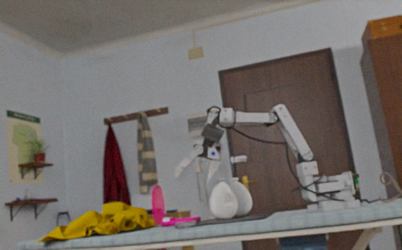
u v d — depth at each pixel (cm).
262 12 362.2
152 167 359.7
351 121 325.4
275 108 91.1
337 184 88.7
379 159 314.7
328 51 339.3
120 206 102.5
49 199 335.2
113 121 387.5
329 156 326.1
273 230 77.2
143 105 382.7
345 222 73.7
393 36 274.1
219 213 95.1
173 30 384.3
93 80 403.4
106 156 372.4
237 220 87.6
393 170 267.0
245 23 365.5
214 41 371.7
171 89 376.7
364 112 323.6
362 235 86.6
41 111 374.6
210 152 89.4
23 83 356.4
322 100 334.7
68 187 392.3
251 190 340.0
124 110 387.8
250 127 348.8
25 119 350.5
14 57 350.2
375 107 294.9
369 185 313.9
